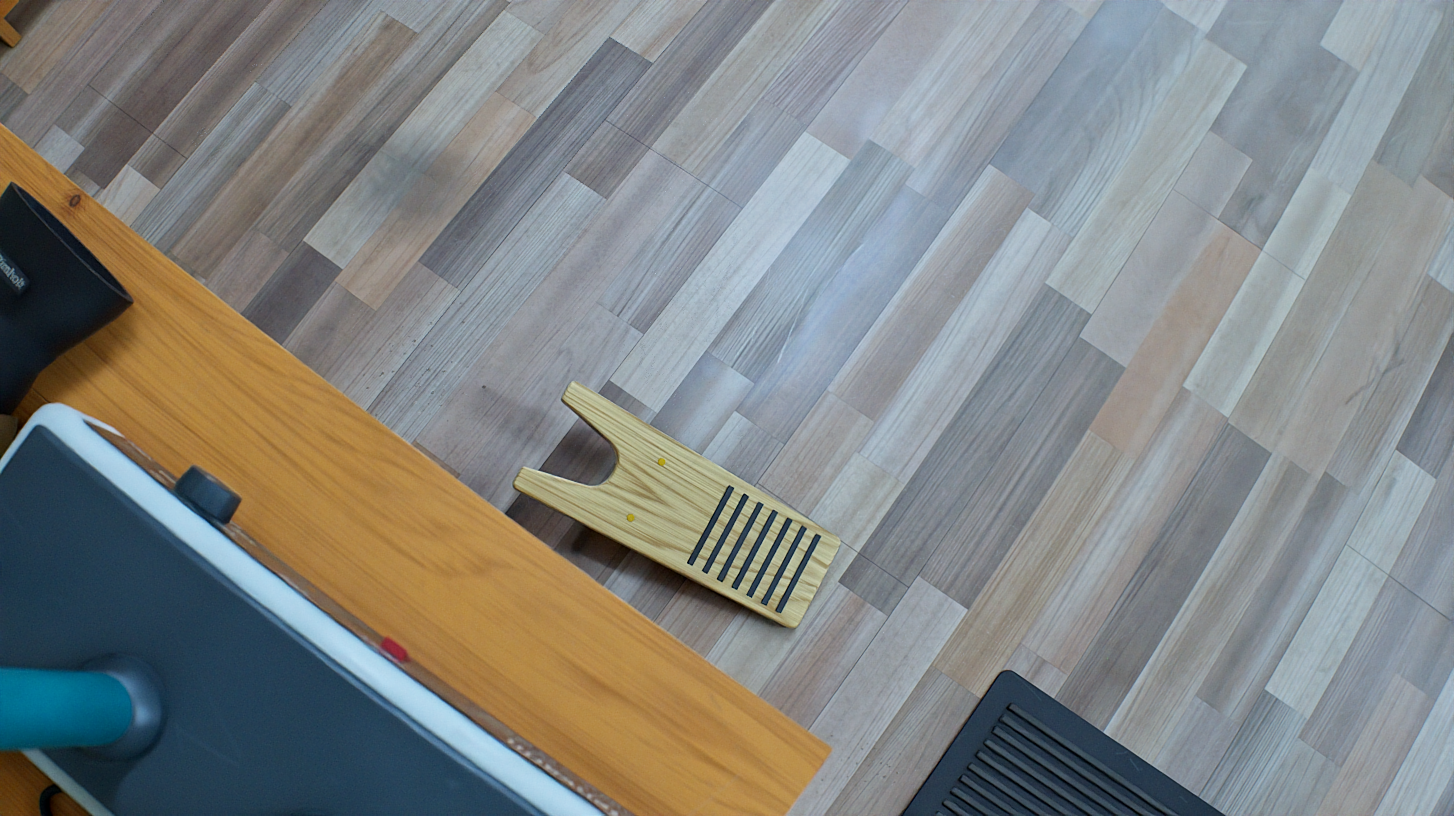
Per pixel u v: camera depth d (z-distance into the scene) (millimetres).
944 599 1151
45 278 691
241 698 594
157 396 735
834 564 1160
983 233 1242
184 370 739
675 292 1225
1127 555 1161
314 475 723
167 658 598
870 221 1245
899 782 1109
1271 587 1153
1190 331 1218
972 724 1118
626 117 1273
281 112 1276
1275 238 1244
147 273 756
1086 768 1107
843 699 1128
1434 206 1256
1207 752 1113
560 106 1276
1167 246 1240
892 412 1196
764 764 683
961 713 1125
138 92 1285
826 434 1190
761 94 1280
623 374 1205
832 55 1292
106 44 1301
